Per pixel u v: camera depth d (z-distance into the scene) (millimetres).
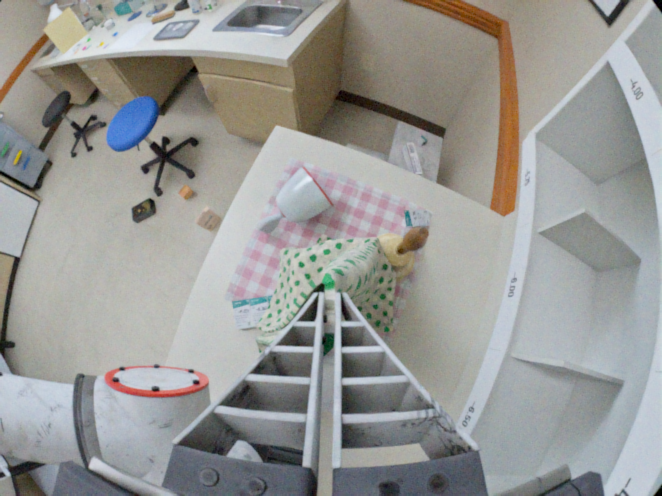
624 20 105
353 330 88
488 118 733
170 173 1465
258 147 1493
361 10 888
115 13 937
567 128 184
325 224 453
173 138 1523
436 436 56
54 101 1096
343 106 1560
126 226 1393
